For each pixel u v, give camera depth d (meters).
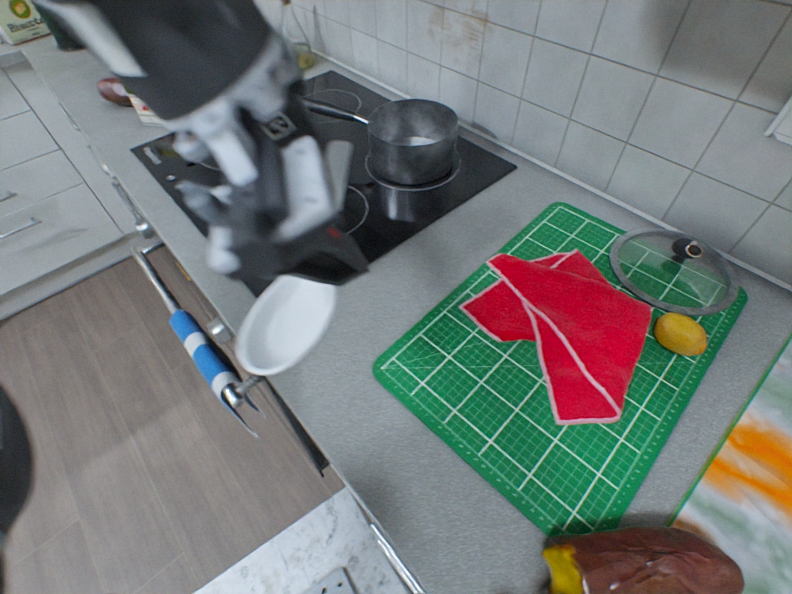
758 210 0.550
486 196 0.722
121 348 1.621
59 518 1.243
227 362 0.838
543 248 0.633
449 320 0.555
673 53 0.529
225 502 1.254
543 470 0.431
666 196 0.631
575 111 0.669
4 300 1.700
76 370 1.566
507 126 0.787
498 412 0.472
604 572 0.329
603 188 0.704
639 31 0.544
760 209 0.547
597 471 0.428
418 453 0.449
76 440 1.394
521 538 0.396
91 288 1.827
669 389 0.482
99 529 1.221
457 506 0.415
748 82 0.489
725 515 0.401
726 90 0.508
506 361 0.513
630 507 0.409
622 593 0.322
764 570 0.372
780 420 0.456
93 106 0.990
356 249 0.202
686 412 0.467
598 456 0.437
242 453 1.346
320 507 0.807
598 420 0.458
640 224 0.663
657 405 0.470
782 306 0.553
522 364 0.509
